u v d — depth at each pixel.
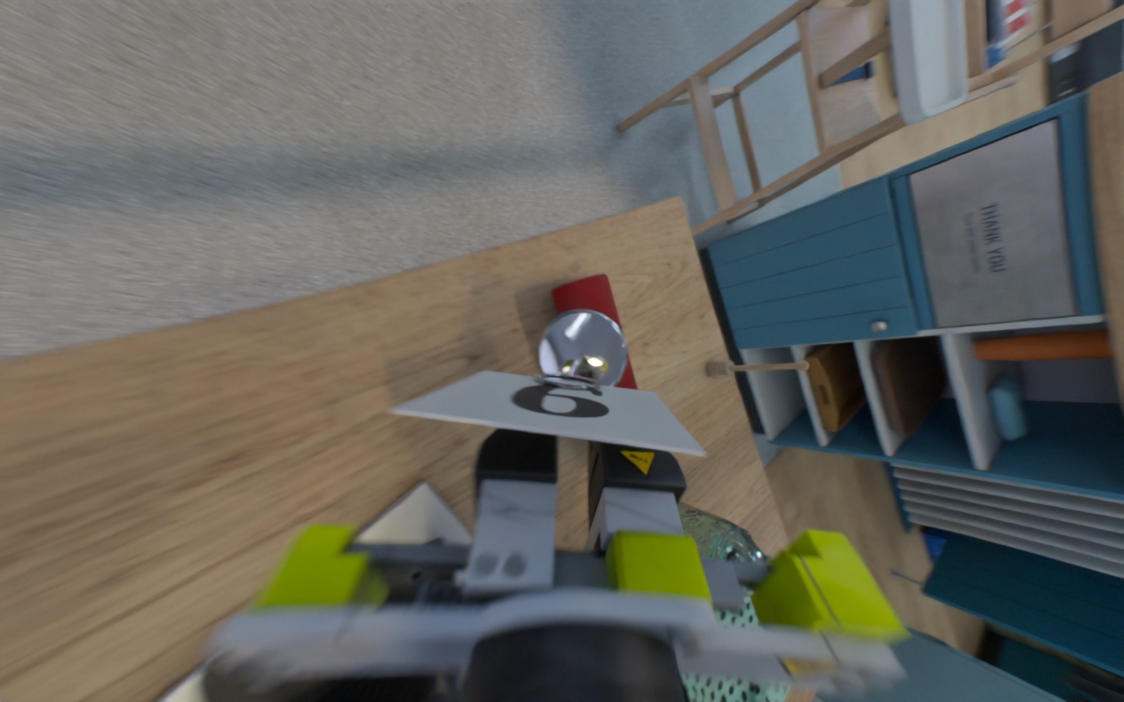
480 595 0.101
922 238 1.043
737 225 1.754
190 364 0.232
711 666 0.107
